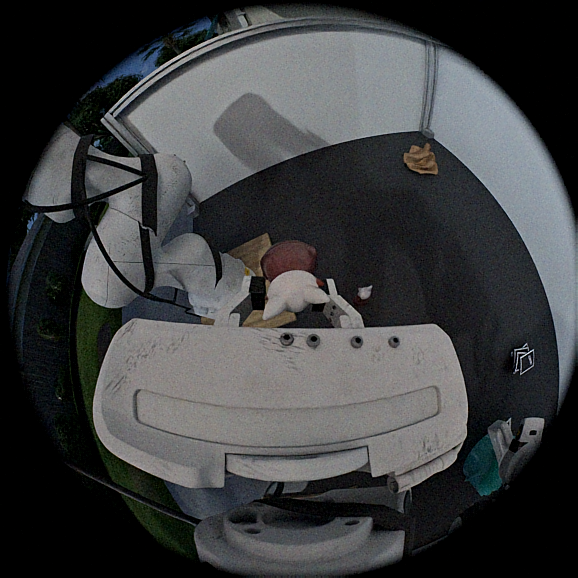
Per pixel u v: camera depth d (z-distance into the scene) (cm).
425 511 18.7
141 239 18.7
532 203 22.3
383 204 50.5
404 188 50.5
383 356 8.2
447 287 39.5
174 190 20.8
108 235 15.1
